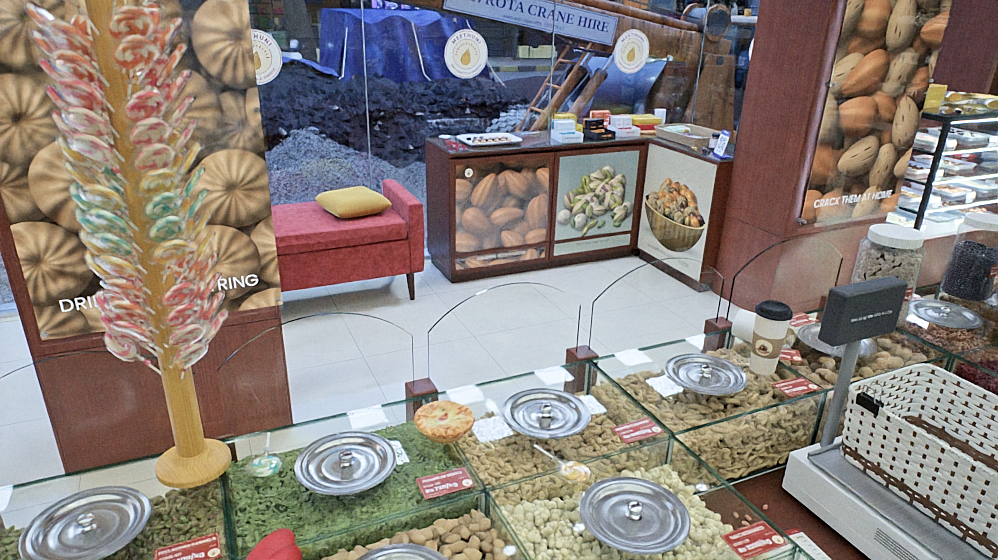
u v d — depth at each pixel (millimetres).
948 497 1233
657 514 1182
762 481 1554
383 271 3876
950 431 1462
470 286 4293
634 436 1373
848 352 1397
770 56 3598
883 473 1352
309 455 1294
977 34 5655
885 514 1289
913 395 1508
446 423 1349
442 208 4213
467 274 4353
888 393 1473
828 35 3295
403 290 4212
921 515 1286
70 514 1149
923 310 1985
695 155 4097
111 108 973
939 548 1209
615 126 4530
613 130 4539
